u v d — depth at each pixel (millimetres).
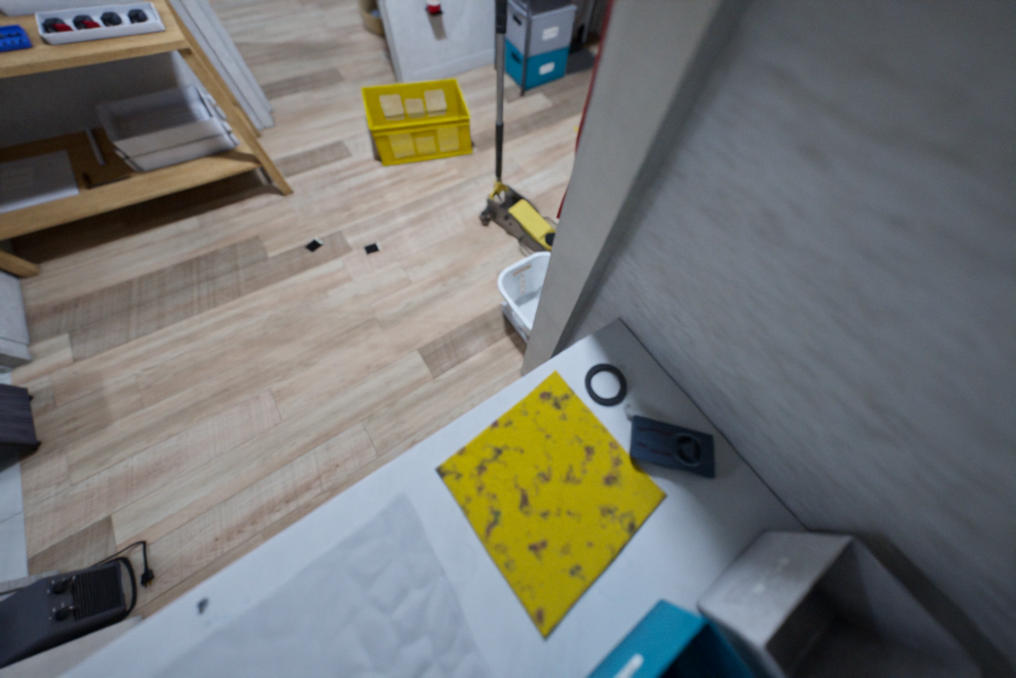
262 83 2468
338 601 522
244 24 2755
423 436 1495
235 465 1406
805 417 499
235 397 1520
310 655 496
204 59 1846
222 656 491
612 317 795
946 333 331
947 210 293
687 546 583
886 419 412
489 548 560
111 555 1266
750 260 449
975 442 356
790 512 618
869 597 491
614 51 415
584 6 2675
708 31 331
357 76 2588
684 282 560
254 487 1376
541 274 1734
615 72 426
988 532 389
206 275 1774
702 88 399
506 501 591
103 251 1795
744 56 353
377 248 1913
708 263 504
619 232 607
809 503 576
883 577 457
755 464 636
